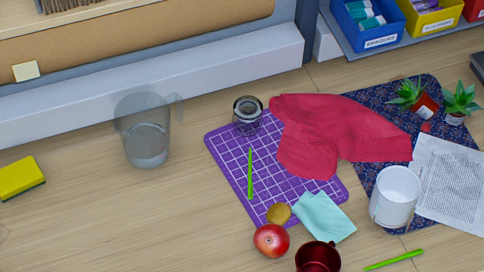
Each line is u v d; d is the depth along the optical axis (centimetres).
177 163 177.7
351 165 178.2
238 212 170.8
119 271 162.4
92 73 176.1
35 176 171.4
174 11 136.6
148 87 176.1
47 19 117.9
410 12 175.6
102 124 183.6
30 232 167.3
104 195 172.7
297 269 157.2
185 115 185.5
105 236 167.0
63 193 172.8
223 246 166.0
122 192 173.2
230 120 184.8
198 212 170.6
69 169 176.4
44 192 172.9
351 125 181.6
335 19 180.6
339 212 168.6
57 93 172.7
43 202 171.5
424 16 172.8
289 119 182.4
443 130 183.8
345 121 181.2
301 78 192.4
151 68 177.2
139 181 174.9
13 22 117.4
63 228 167.9
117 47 137.5
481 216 170.9
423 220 170.0
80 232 167.4
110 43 136.1
